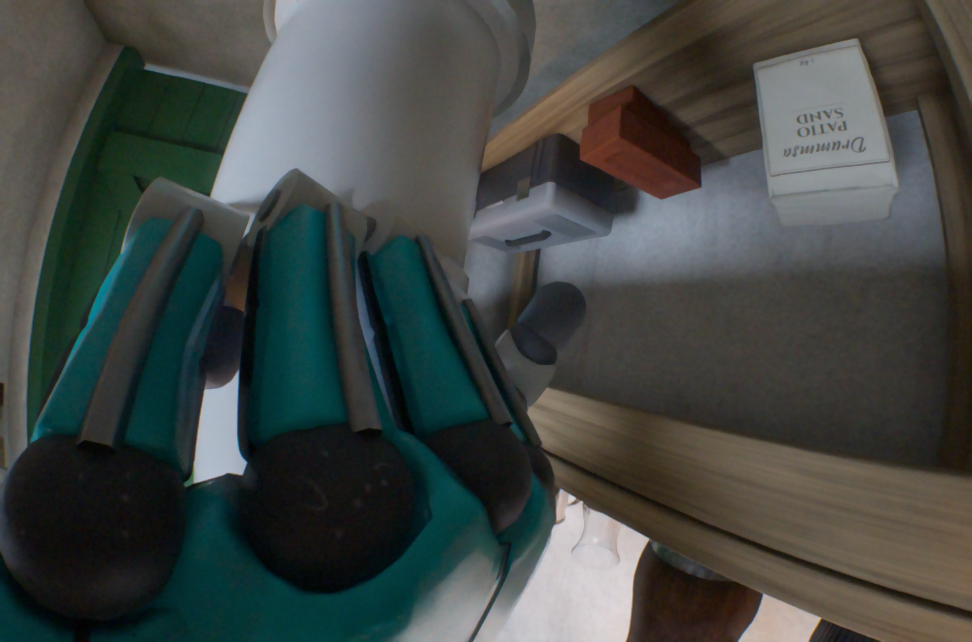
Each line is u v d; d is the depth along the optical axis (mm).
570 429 380
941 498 111
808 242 543
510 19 153
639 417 308
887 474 140
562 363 1075
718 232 711
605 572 768
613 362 908
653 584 260
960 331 280
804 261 546
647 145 521
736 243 671
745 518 207
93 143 580
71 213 565
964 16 110
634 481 296
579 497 340
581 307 63
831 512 161
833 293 495
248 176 104
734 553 201
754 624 453
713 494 233
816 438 476
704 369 690
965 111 135
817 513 168
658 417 292
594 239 1051
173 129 753
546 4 582
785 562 171
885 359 407
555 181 689
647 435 297
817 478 175
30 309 490
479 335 52
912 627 94
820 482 173
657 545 282
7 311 433
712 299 702
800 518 176
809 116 343
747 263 645
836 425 453
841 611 131
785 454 197
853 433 427
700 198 760
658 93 531
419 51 123
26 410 468
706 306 712
